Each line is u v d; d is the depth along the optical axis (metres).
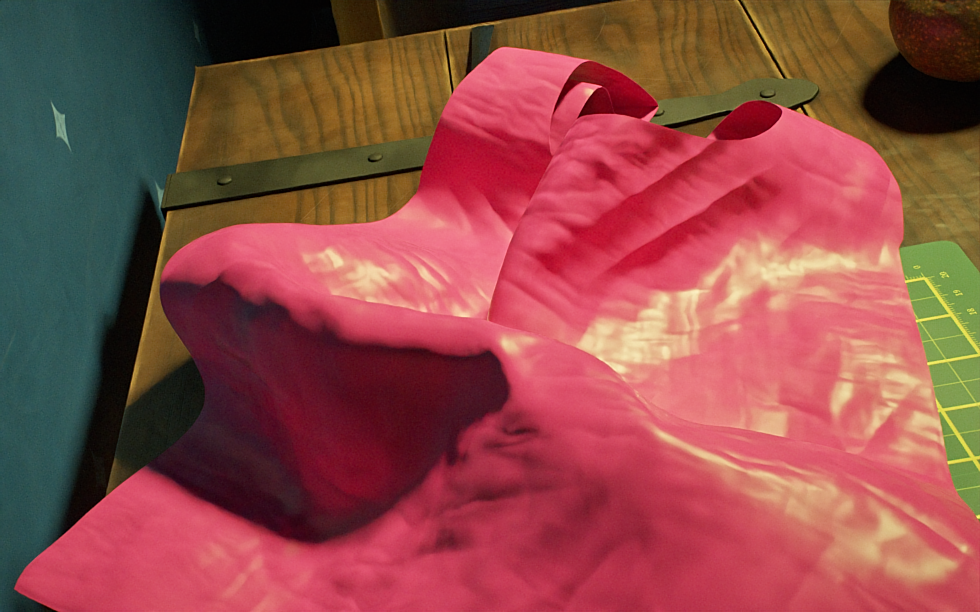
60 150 0.700
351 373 0.462
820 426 0.481
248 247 0.512
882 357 0.500
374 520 0.462
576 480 0.402
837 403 0.487
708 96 0.690
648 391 0.506
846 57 0.708
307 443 0.479
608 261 0.533
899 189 0.572
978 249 0.560
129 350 0.763
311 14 1.904
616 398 0.411
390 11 1.163
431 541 0.432
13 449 0.574
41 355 0.623
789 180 0.556
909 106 0.659
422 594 0.420
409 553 0.437
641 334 0.529
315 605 0.447
